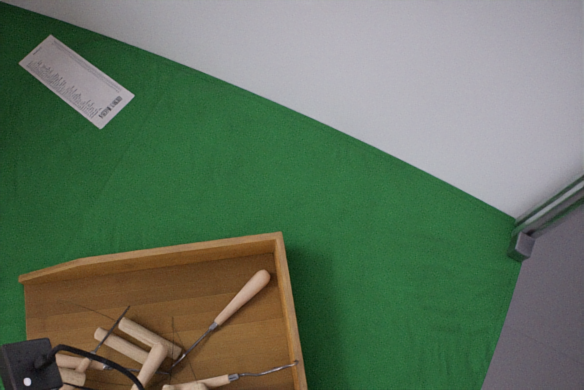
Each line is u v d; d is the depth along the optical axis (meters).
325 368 0.599
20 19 0.729
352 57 0.536
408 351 0.608
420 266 0.638
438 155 0.626
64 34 0.721
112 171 0.659
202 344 0.597
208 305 0.610
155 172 0.660
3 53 0.710
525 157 0.537
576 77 0.393
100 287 0.611
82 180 0.654
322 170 0.669
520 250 0.621
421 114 0.569
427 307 0.624
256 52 0.607
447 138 0.584
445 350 0.609
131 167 0.661
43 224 0.636
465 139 0.568
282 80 0.639
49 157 0.662
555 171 0.528
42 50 0.711
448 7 0.406
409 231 0.650
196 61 0.686
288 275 0.567
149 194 0.652
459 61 0.461
